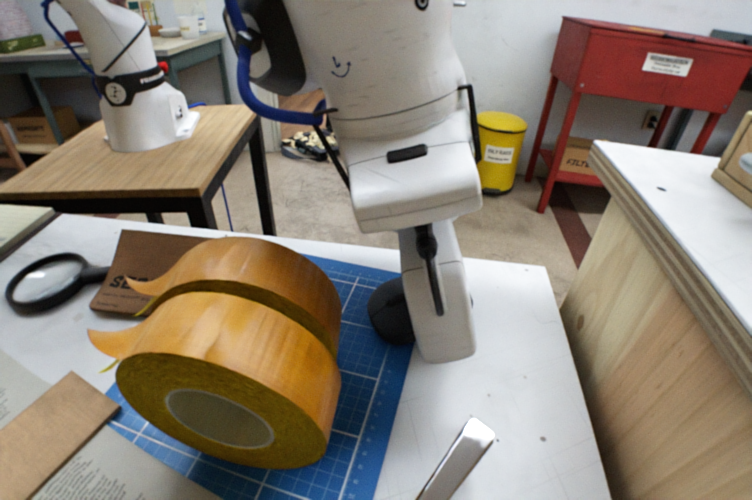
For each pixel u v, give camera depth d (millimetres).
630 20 1713
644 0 1648
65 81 2367
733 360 149
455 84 199
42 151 2092
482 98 2095
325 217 1866
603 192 2193
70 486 210
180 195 562
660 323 220
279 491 221
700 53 1352
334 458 240
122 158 643
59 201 560
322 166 2322
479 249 1693
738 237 199
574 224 1888
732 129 1929
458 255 207
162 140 682
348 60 185
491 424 264
